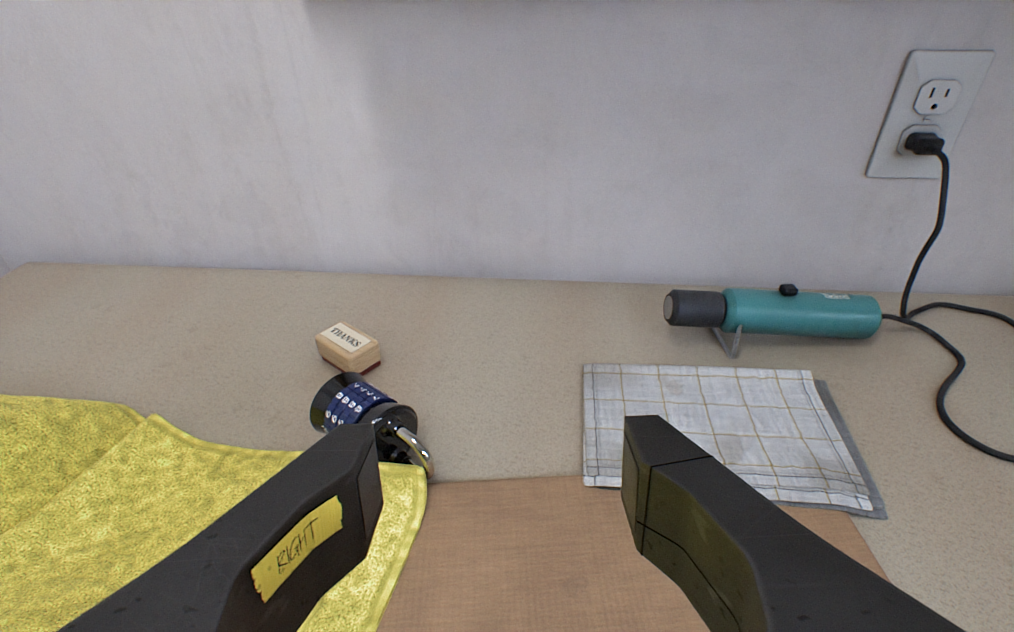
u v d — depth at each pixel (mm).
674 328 550
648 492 123
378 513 144
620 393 468
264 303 597
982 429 435
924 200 555
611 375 486
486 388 482
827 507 372
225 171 606
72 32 535
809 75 499
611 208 591
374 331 553
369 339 494
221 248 666
